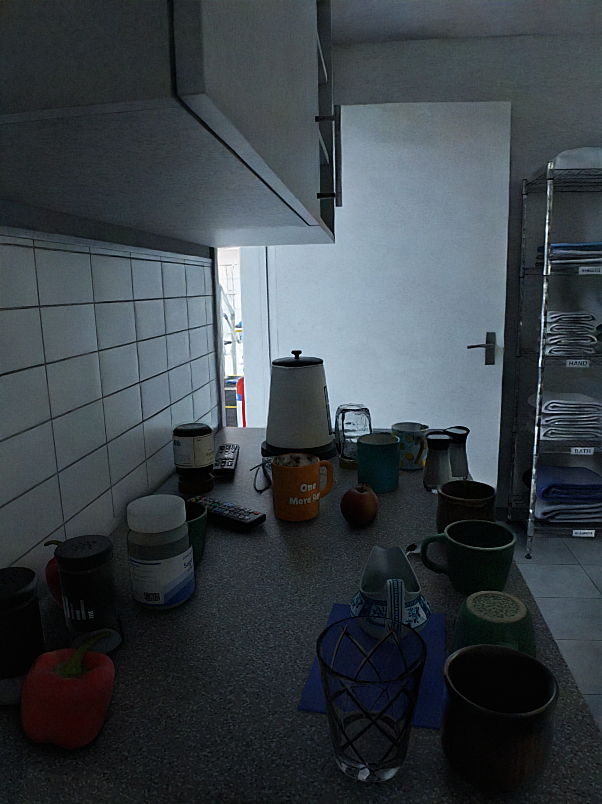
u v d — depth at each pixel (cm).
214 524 92.8
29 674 45.6
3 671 50.0
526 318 288.0
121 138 40.1
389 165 239.9
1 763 44.5
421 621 57.5
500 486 307.4
